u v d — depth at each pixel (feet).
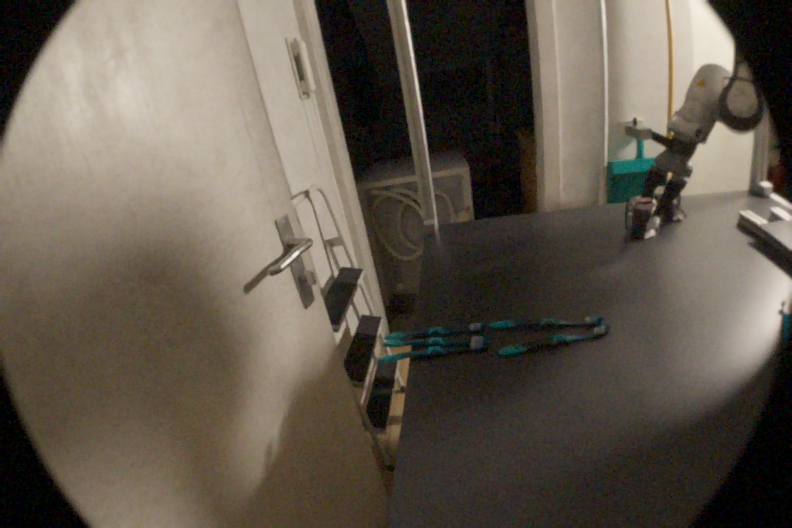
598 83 4.092
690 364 1.516
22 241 0.933
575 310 2.076
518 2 7.198
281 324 2.182
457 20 10.126
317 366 2.548
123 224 1.277
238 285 1.856
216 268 1.719
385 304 7.234
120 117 1.256
